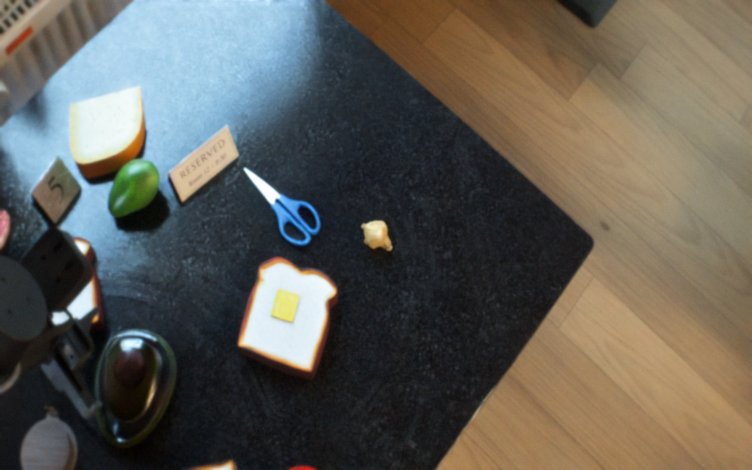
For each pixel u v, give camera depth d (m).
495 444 1.784
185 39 1.258
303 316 1.059
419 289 1.105
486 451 1.778
